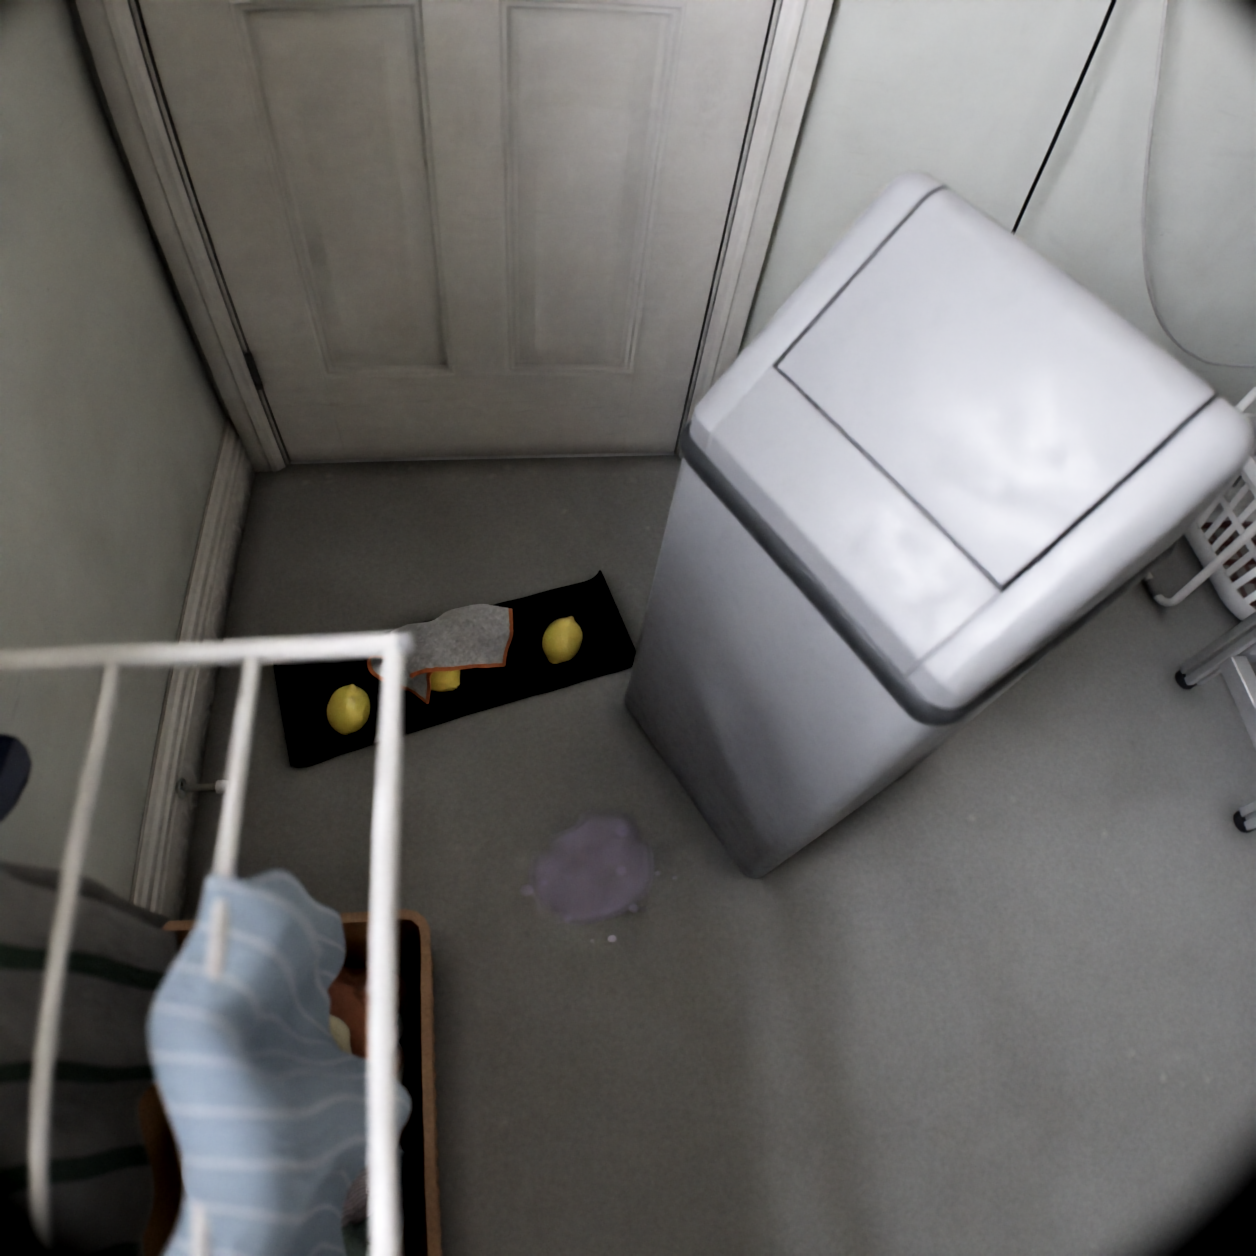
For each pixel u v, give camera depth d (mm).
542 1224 844
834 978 1032
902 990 1029
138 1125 505
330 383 1288
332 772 1129
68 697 788
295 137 936
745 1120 927
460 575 1339
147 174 921
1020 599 525
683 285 1202
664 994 1005
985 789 1206
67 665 409
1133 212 1142
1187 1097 959
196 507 1176
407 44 863
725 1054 969
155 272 1028
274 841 1065
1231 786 1242
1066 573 508
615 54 897
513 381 1333
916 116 992
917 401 571
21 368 714
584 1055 955
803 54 897
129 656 414
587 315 1236
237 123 902
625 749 1191
